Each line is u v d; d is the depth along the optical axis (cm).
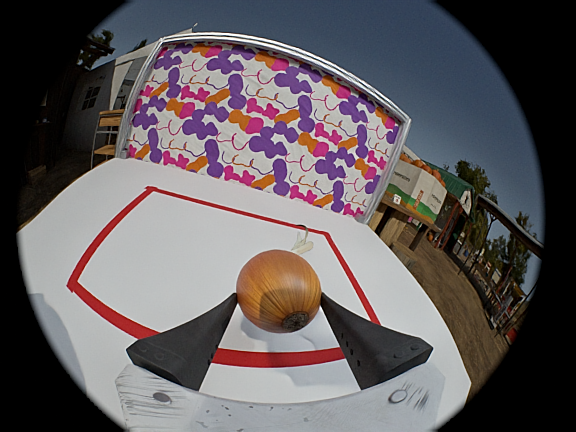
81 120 137.2
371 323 7.6
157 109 53.9
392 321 31.7
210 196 56.4
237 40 43.2
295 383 16.3
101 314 11.3
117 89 157.8
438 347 21.9
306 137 70.7
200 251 33.7
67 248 12.5
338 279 41.4
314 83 60.1
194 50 43.9
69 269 10.4
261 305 12.3
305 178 78.8
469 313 155.1
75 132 141.0
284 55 52.5
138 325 14.9
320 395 14.6
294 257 15.1
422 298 43.4
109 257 20.5
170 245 31.4
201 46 43.6
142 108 51.3
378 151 77.1
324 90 61.9
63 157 113.7
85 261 15.4
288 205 73.9
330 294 35.8
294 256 15.3
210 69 51.1
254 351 19.8
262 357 19.3
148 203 39.5
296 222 62.2
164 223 36.0
